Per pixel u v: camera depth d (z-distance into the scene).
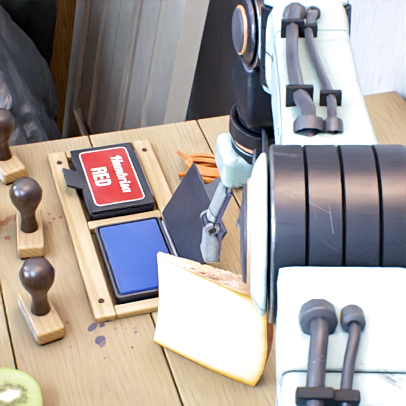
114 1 1.721
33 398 0.800
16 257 0.959
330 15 0.516
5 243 0.973
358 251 0.332
